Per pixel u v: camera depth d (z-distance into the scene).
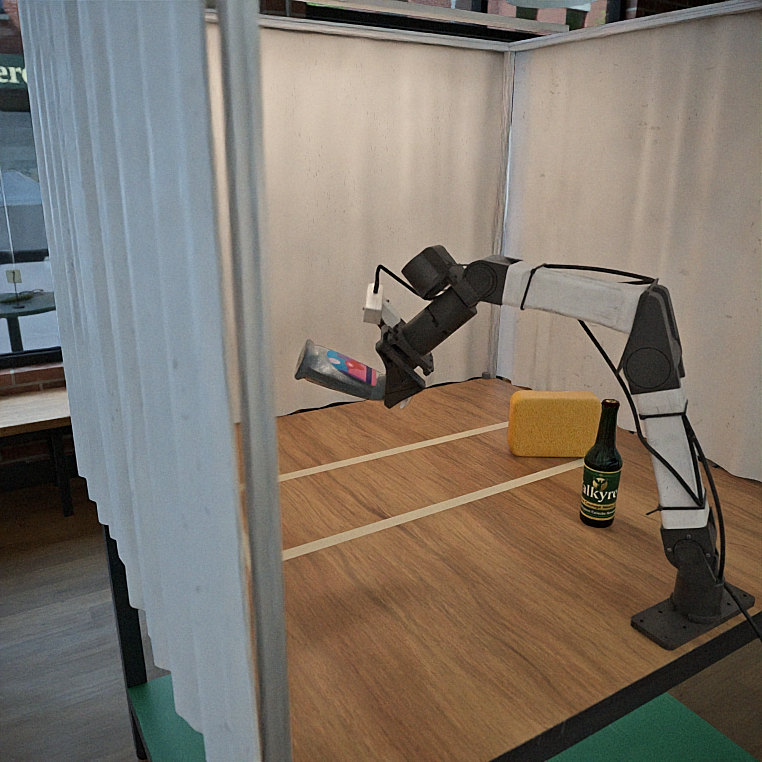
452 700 0.816
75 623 2.223
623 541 1.161
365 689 0.833
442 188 1.792
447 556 1.115
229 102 0.414
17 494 3.075
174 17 0.426
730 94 1.300
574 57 1.604
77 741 1.767
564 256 1.725
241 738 0.590
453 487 1.351
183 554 0.693
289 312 1.665
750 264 1.323
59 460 2.807
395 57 1.631
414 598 1.008
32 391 3.042
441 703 0.811
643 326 0.857
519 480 1.381
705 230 1.389
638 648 0.904
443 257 1.001
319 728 0.774
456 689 0.833
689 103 1.375
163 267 0.528
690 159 1.400
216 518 0.528
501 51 1.750
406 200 1.746
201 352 0.490
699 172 1.391
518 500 1.300
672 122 1.419
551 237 1.770
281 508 1.265
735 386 1.388
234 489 0.485
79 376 1.137
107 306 0.840
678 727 1.528
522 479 1.385
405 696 0.822
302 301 1.683
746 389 1.357
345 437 1.589
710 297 1.409
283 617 0.536
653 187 1.477
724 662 2.064
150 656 2.080
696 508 0.895
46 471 3.163
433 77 1.683
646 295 0.841
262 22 1.414
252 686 0.543
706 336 1.432
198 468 0.562
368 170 1.665
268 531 0.513
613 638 0.923
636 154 1.514
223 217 1.520
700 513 0.901
